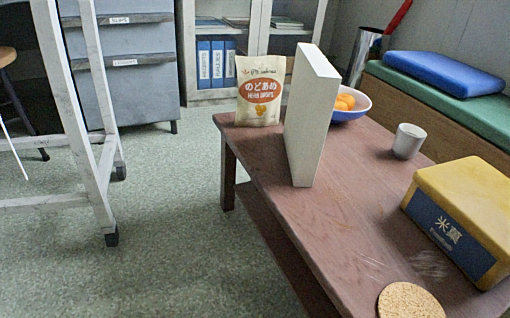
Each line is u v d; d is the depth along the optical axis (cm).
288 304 71.2
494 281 36.6
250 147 65.4
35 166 104.1
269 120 73.2
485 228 37.8
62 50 48.2
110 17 87.9
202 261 79.3
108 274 72.4
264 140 68.5
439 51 135.6
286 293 73.7
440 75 95.6
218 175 111.0
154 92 112.7
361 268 41.4
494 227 38.1
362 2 176.2
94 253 77.0
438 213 44.6
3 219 81.3
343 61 204.3
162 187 102.4
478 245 38.4
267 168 59.4
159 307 67.0
